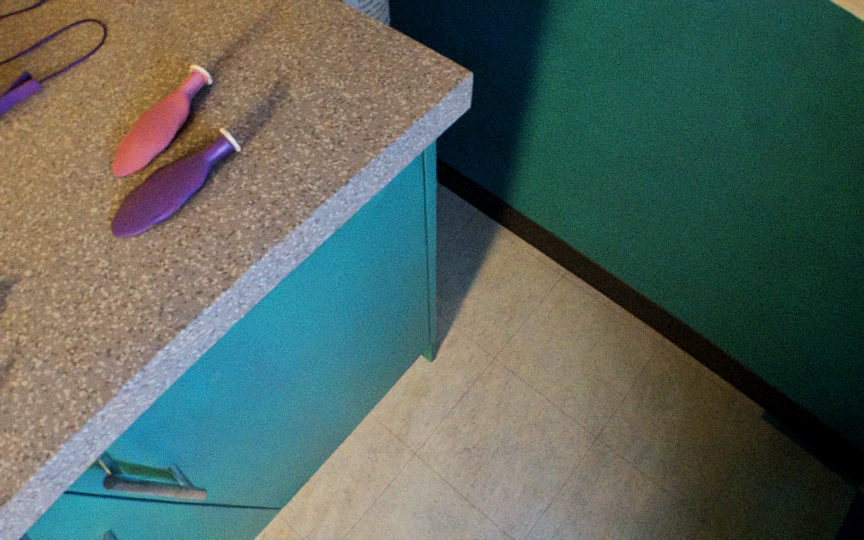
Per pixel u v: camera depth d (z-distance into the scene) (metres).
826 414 1.020
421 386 1.210
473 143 1.226
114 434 0.315
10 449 0.279
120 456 0.406
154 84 0.412
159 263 0.334
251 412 0.567
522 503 1.090
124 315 0.317
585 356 1.235
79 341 0.310
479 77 1.039
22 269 0.334
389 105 0.393
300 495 1.105
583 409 1.178
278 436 0.687
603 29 0.760
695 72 0.705
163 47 0.433
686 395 1.187
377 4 0.796
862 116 0.573
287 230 0.343
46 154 0.382
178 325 0.314
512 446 1.145
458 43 1.006
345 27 0.436
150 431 0.422
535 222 1.291
